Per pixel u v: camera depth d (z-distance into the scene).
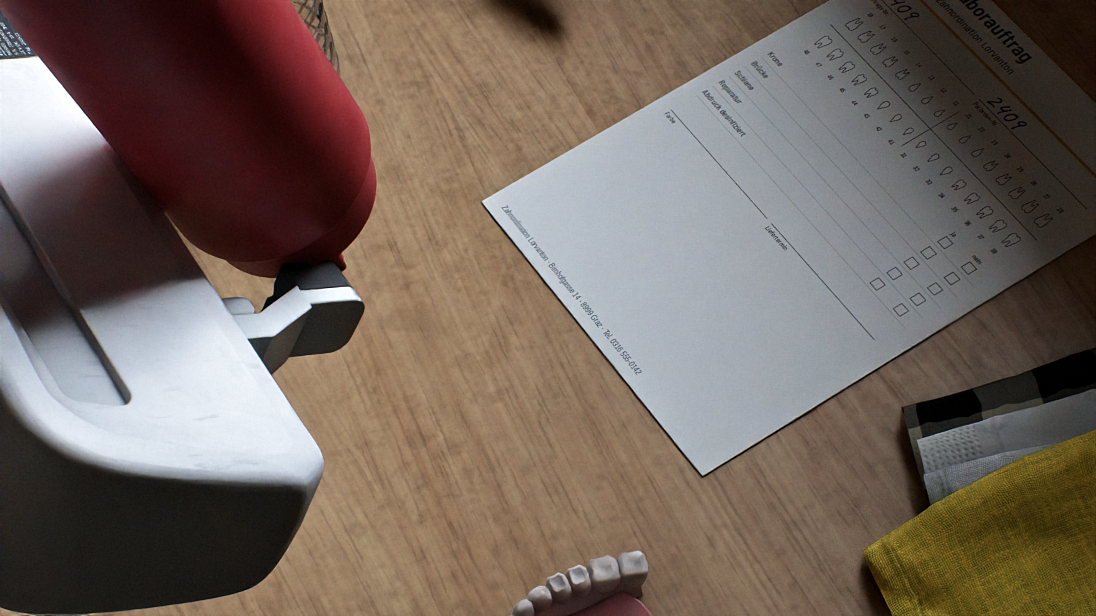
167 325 0.606
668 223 1.013
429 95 1.060
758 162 1.024
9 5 0.566
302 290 0.651
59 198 0.625
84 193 0.630
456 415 0.977
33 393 0.558
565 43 1.067
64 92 0.656
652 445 0.961
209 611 0.943
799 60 1.049
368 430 0.977
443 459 0.967
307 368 0.995
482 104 1.055
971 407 0.945
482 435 0.971
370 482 0.965
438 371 0.988
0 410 0.557
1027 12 1.051
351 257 1.021
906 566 0.911
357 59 1.074
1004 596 0.898
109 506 0.563
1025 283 0.983
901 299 0.983
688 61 1.056
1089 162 1.008
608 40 1.066
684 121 1.038
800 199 1.012
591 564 0.919
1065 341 0.967
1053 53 1.039
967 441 0.931
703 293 0.994
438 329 0.999
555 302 1.000
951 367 0.966
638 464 0.958
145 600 0.588
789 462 0.952
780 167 1.022
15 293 0.597
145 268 0.618
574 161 1.033
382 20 1.084
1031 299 0.978
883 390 0.964
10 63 0.656
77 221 0.621
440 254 1.017
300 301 0.648
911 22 1.053
